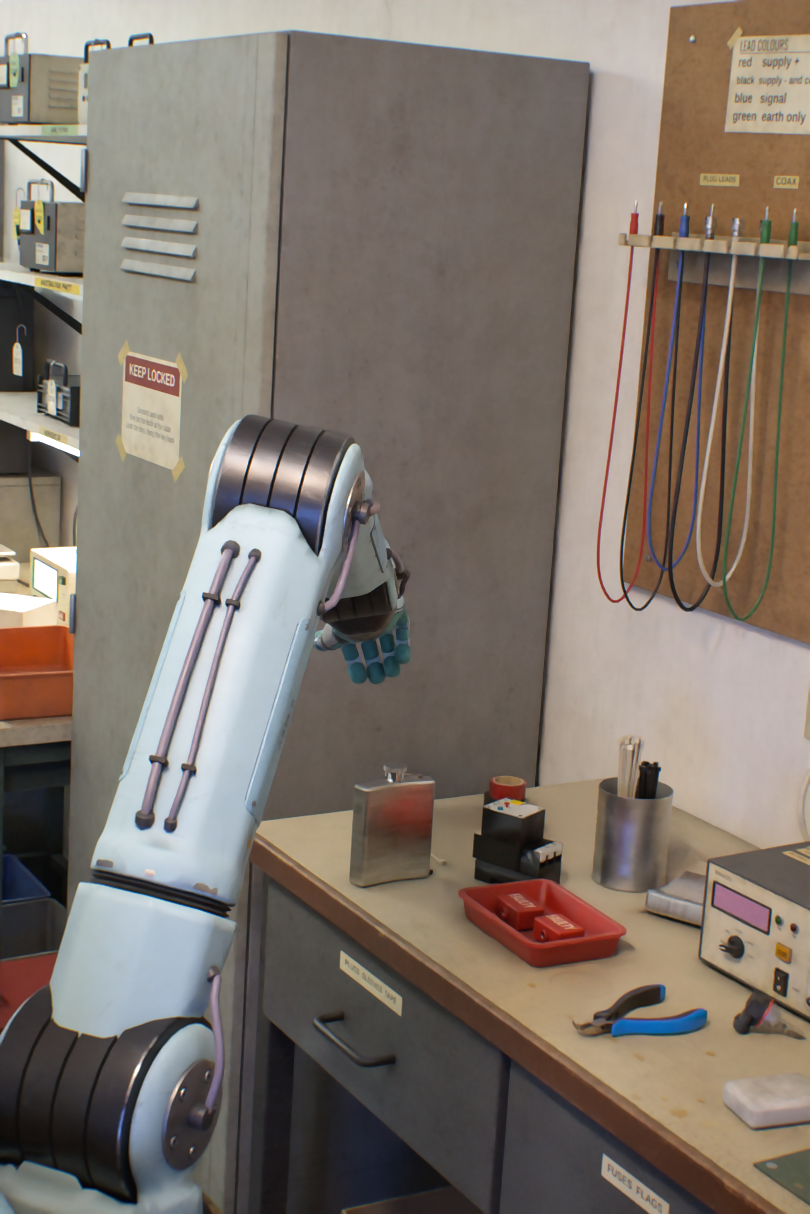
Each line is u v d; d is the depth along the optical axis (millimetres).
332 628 1831
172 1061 1161
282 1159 2231
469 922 1908
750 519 2153
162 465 2496
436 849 2117
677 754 2319
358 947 1950
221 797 1224
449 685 2455
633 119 2333
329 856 2074
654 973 1807
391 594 1692
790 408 2086
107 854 1214
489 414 2401
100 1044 1162
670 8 2232
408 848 2007
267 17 3184
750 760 2201
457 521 2409
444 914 1925
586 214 2427
